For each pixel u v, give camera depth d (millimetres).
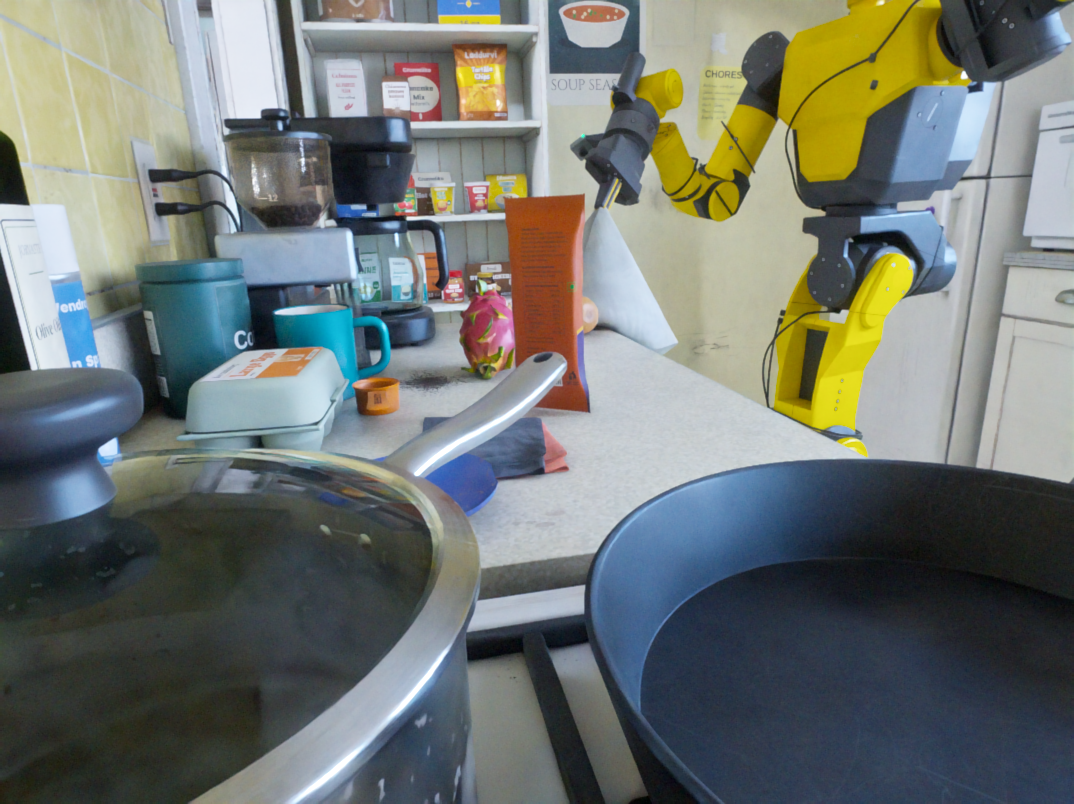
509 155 2465
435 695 129
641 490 451
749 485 318
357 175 922
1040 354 2097
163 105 891
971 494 307
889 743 211
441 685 132
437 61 2331
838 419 1244
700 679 243
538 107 2214
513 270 600
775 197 2763
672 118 2589
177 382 644
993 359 2303
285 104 1964
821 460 325
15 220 314
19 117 529
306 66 2036
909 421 2466
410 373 814
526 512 425
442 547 154
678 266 2759
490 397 314
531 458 487
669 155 1249
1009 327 2185
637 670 244
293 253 723
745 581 305
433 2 2279
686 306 2815
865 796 193
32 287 324
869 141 1071
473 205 2283
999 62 931
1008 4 900
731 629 271
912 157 1082
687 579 295
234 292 651
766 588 299
